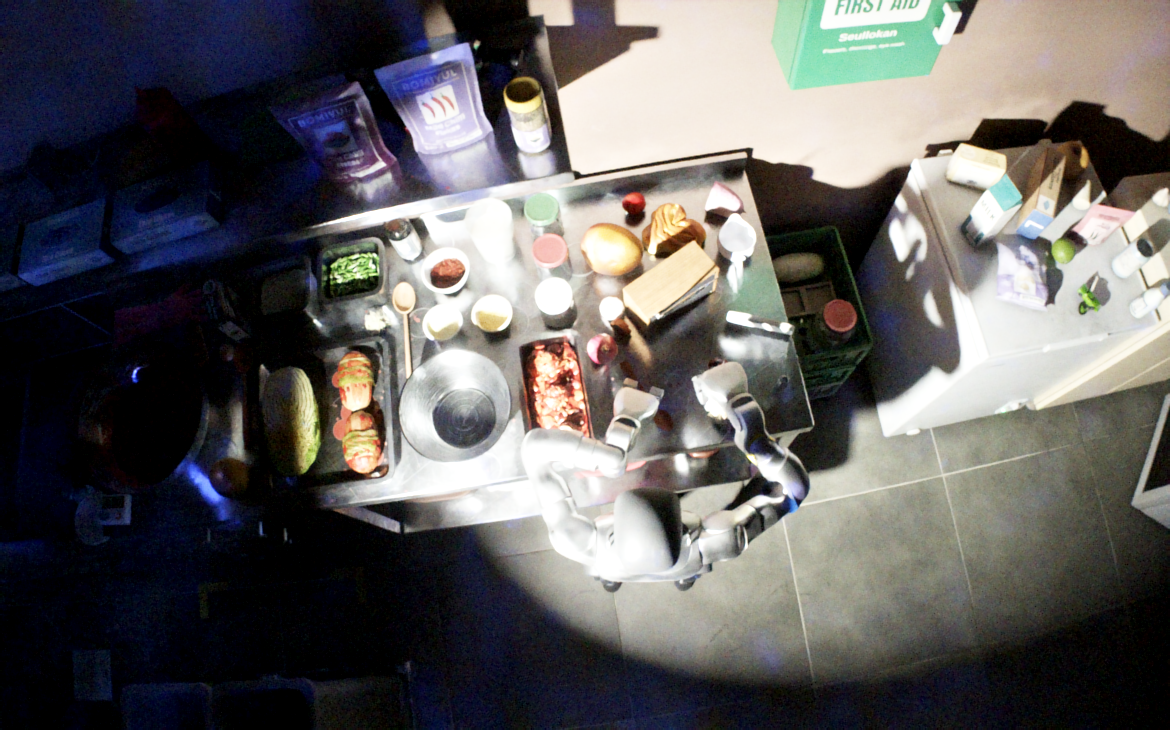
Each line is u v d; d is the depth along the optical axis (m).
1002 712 2.069
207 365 1.832
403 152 1.254
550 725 2.256
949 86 1.599
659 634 2.309
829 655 2.215
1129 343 1.723
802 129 1.730
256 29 1.193
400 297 1.810
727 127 1.694
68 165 1.364
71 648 2.518
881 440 2.411
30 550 2.131
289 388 1.699
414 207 1.228
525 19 1.286
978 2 1.325
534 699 2.289
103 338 2.195
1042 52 1.483
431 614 2.416
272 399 1.711
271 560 2.539
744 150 1.794
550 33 1.335
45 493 2.041
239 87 1.322
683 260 1.624
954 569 2.241
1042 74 1.564
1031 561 2.208
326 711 1.616
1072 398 2.206
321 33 1.237
